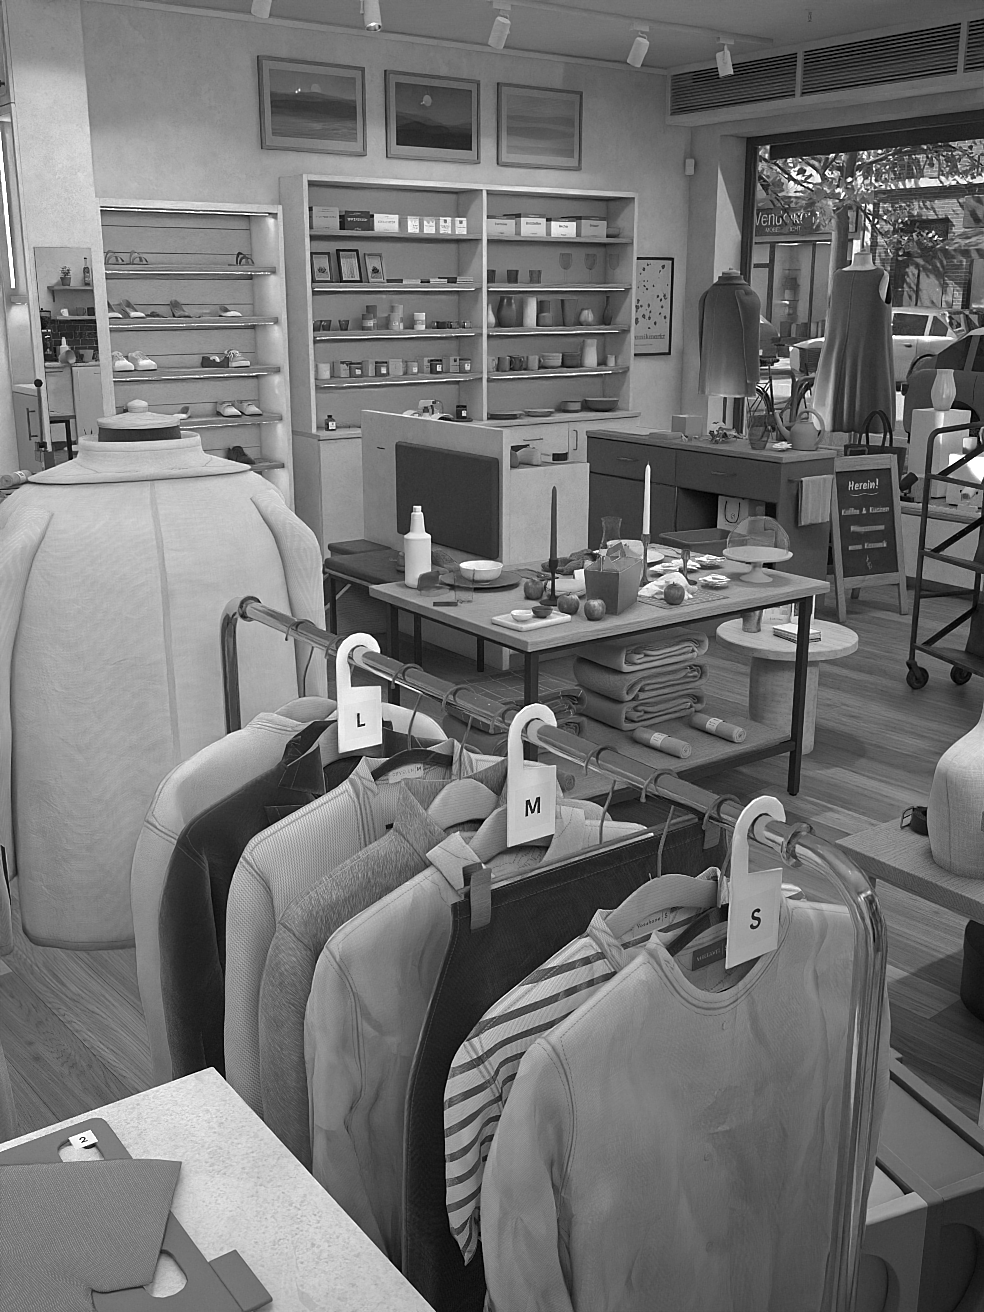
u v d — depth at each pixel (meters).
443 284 8.175
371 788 1.500
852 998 1.024
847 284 8.133
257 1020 1.469
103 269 6.837
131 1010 3.192
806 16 7.462
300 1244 1.137
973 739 2.739
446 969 1.188
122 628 2.014
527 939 1.235
